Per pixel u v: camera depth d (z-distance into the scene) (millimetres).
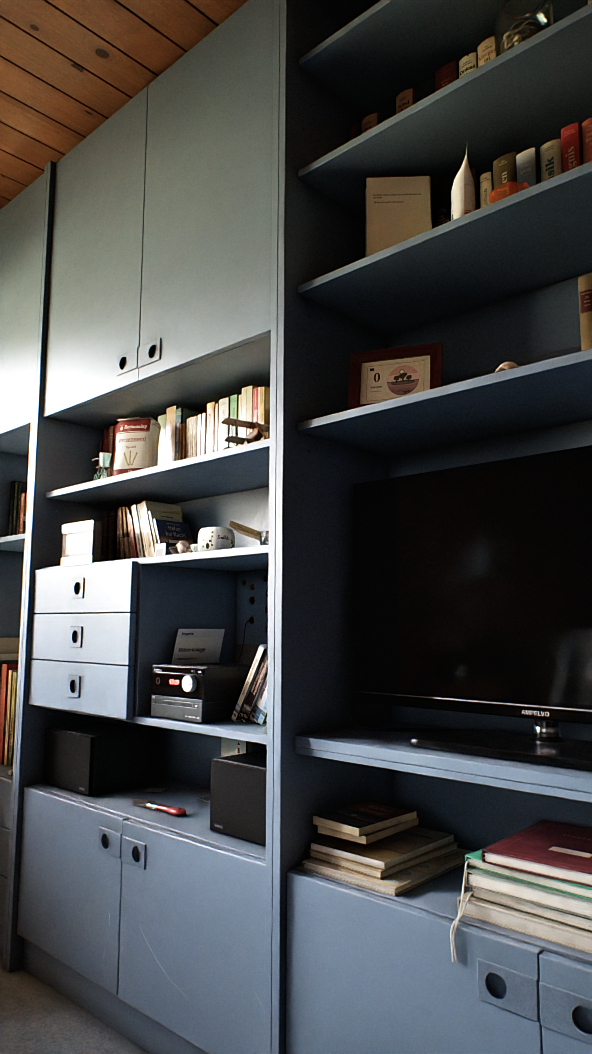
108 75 2014
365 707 1539
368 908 1200
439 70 1509
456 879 1287
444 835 1414
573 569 1197
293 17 1557
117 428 1960
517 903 1087
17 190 2549
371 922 1193
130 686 1729
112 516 2178
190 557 1642
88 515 2230
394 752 1221
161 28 1854
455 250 1314
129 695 1725
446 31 1462
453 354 1585
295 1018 1282
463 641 1322
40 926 1883
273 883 1328
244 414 1791
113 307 1931
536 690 1220
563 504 1219
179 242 1753
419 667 1381
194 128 1756
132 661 1739
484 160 1461
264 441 1512
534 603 1237
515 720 1408
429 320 1615
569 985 971
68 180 2177
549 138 1394
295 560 1419
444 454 1576
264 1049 1304
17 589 2582
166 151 1830
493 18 1430
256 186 1575
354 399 1417
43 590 2041
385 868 1252
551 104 1303
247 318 1554
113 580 1806
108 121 2046
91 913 1734
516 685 1245
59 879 1843
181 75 1816
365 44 1495
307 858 1374
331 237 1589
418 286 1454
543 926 1046
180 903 1519
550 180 1127
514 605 1262
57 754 2006
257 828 1481
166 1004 1519
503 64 1212
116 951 1653
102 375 1936
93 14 1813
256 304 1538
